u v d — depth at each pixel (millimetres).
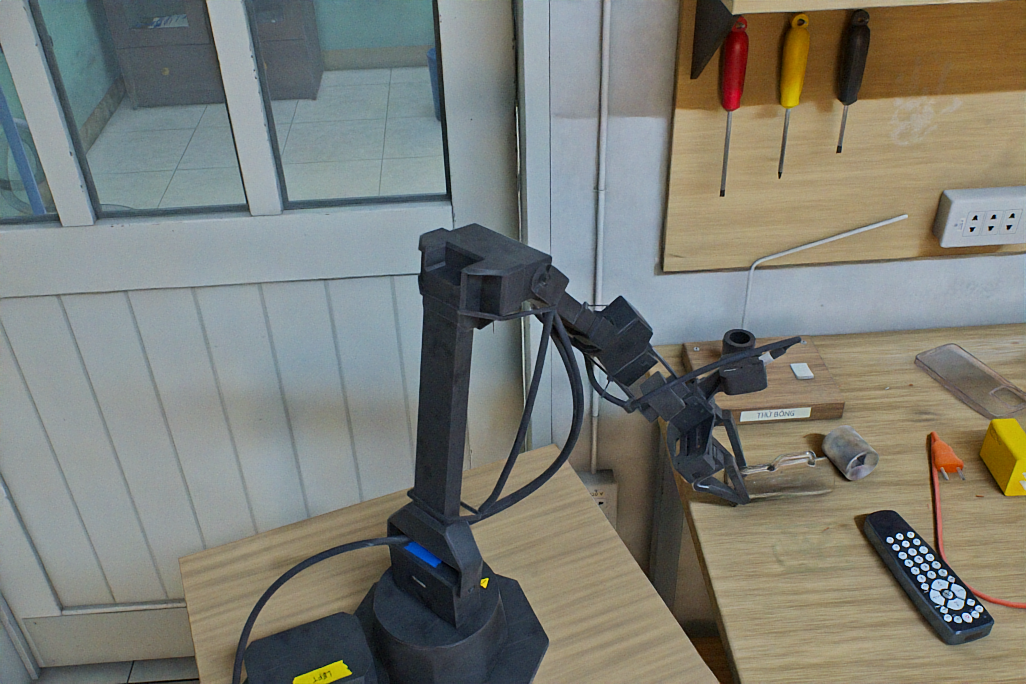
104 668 1932
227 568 1096
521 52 1191
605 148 1215
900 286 1380
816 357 1321
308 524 1147
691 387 1081
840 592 1036
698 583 1727
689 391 1057
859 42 1108
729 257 1312
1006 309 1415
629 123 1208
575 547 1106
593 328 945
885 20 1134
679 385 1053
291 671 920
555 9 1120
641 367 1053
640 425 1502
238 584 1076
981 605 990
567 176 1244
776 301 1382
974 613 981
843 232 1300
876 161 1241
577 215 1279
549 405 1464
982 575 1049
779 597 1033
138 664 1938
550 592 1055
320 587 1070
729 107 1145
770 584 1048
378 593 957
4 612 1794
